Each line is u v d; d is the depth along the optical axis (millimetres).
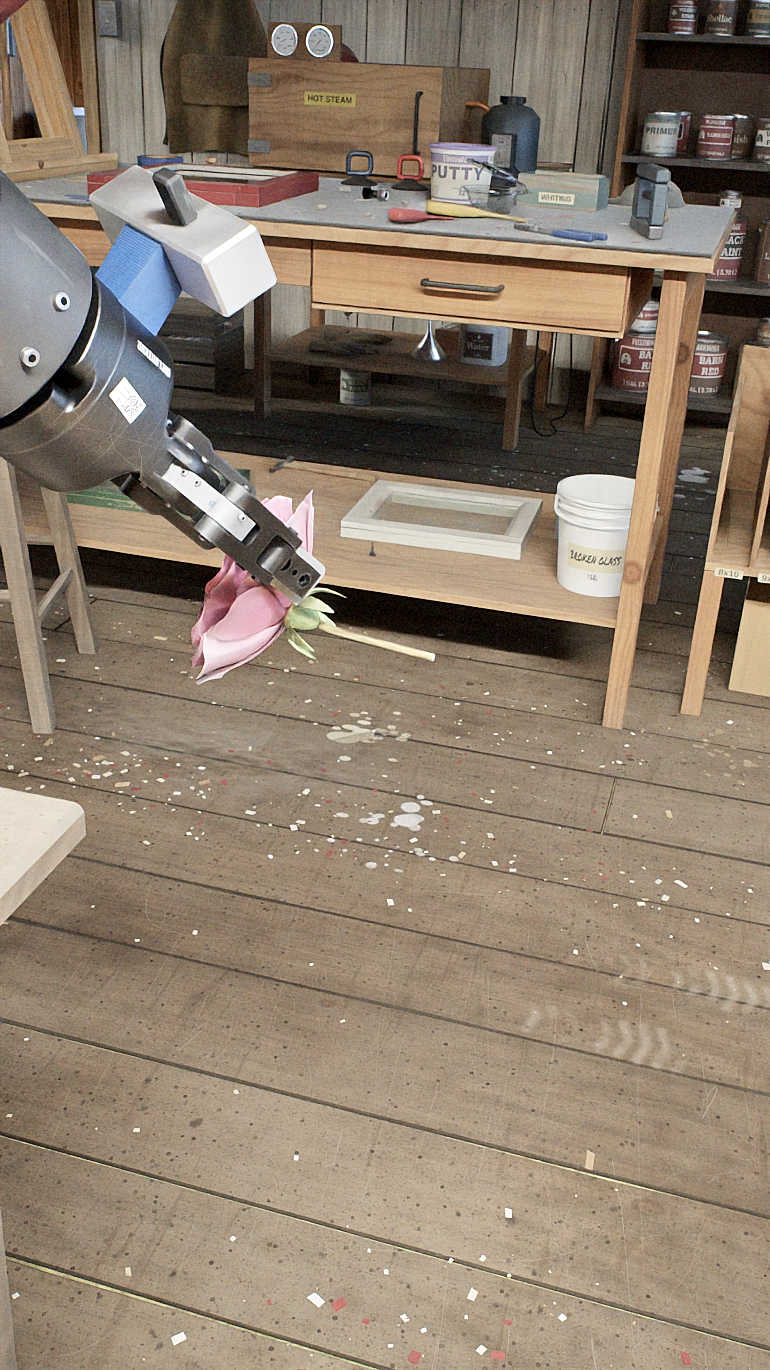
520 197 2460
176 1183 1392
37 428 449
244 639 589
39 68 2661
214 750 2248
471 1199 1387
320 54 3737
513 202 2529
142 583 2930
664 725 2411
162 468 484
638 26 3776
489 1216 1367
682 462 4035
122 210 480
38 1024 1602
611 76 4127
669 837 2057
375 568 2480
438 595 2384
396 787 2162
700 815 2122
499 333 4118
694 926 1846
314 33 3717
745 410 2645
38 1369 1188
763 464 2510
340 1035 1608
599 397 4237
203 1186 1387
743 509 2596
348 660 2608
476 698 2478
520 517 2689
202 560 2499
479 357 4157
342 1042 1597
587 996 1697
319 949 1761
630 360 4232
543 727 2380
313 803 2104
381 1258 1313
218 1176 1400
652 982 1729
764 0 3688
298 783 2160
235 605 563
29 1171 1394
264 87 3781
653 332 4255
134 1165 1408
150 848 1964
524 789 2175
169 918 1809
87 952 1733
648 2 3911
